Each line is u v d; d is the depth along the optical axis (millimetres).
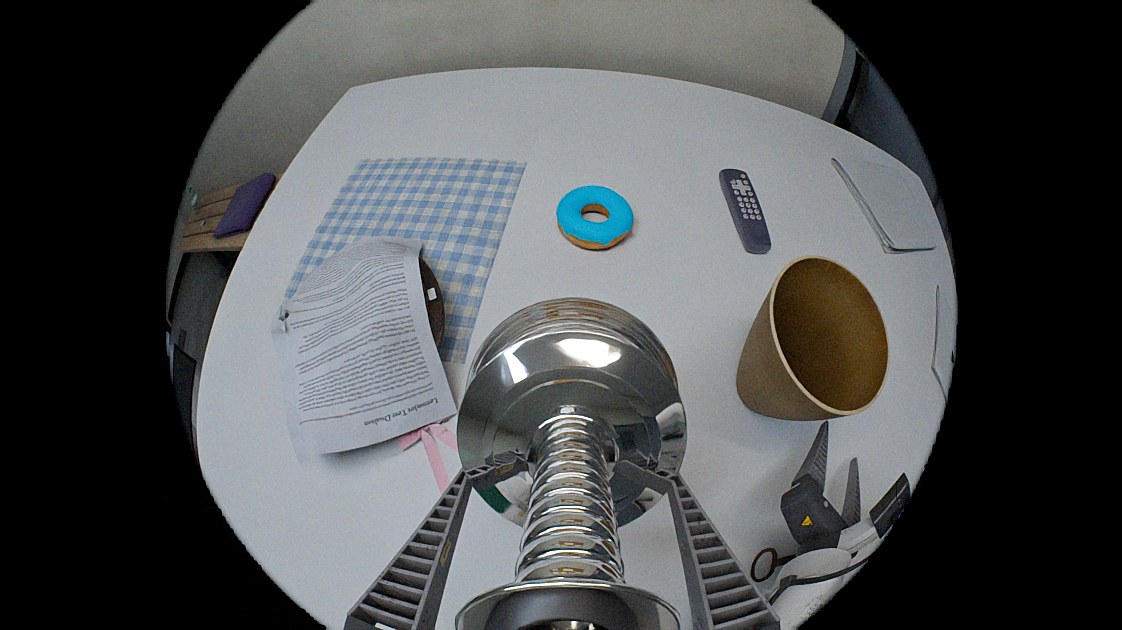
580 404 162
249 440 364
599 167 555
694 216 510
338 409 328
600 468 135
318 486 348
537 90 664
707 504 343
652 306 448
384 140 613
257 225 540
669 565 315
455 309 449
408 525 336
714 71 709
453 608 293
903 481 144
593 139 587
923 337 411
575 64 762
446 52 741
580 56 740
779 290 325
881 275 467
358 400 338
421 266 417
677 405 171
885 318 431
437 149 588
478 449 171
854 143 637
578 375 164
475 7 625
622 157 566
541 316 218
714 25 594
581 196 482
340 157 602
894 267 475
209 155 922
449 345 429
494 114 628
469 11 634
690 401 395
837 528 203
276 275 484
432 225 509
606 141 584
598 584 56
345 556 310
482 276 469
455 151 582
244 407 385
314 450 298
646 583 307
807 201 532
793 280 318
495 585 309
